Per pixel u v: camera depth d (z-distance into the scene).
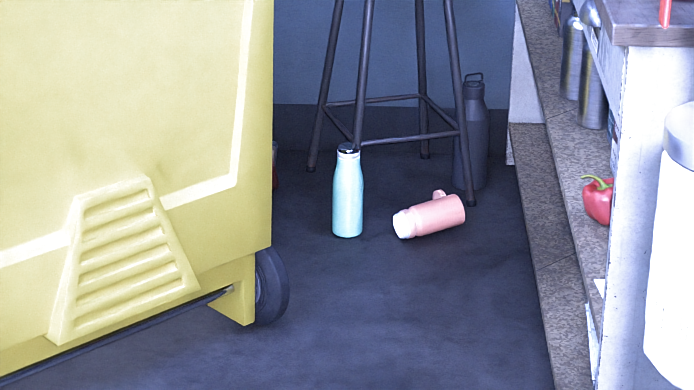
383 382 3.094
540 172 3.765
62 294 2.808
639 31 2.113
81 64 2.715
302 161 4.114
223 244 3.075
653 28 2.111
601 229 2.672
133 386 3.065
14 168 2.686
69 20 2.667
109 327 2.974
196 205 2.989
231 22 2.928
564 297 3.176
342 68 4.091
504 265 3.574
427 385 3.086
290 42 4.066
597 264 2.549
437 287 3.470
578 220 2.704
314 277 3.505
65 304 2.805
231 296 3.242
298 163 4.102
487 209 3.855
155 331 3.268
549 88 3.308
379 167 4.086
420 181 4.006
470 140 3.898
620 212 2.233
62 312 2.806
